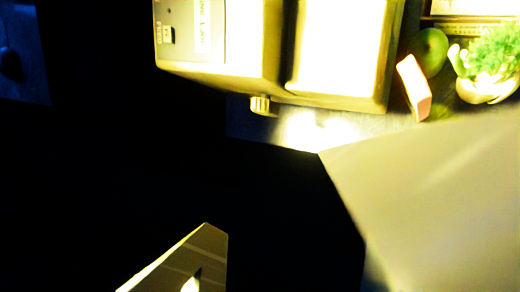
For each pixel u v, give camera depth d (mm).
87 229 2579
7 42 720
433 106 403
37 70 714
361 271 1639
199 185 1944
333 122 463
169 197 2082
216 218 1959
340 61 291
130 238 2374
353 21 277
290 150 1621
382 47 279
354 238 1605
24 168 2727
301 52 303
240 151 1739
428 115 408
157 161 2023
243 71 289
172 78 1039
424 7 343
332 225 1637
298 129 489
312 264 1754
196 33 295
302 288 1828
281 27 296
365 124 444
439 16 347
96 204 2436
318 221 1665
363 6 271
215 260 75
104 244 2536
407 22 390
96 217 2482
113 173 2252
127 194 2251
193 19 292
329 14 284
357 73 287
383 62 296
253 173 1754
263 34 273
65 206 2622
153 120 1002
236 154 1754
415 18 385
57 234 2708
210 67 301
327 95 319
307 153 1586
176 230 2139
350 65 288
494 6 323
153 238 2262
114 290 2102
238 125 532
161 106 1020
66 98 752
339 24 283
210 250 75
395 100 420
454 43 376
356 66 286
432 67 344
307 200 1658
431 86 398
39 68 709
